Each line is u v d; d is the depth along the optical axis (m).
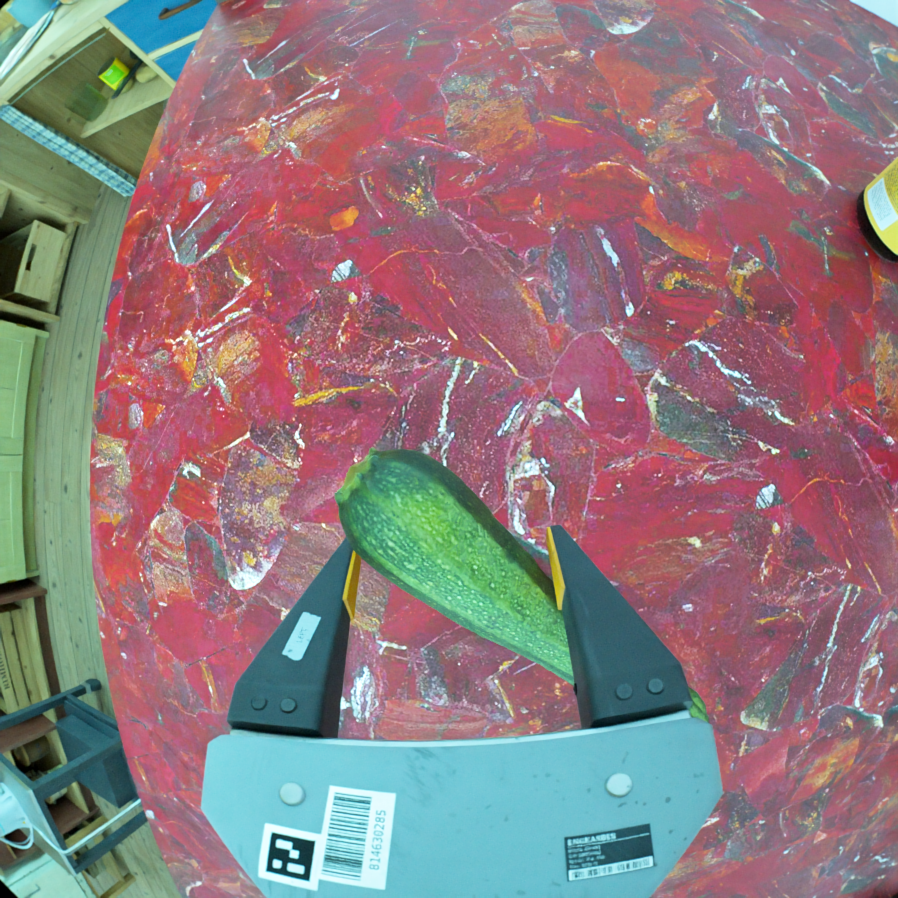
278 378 0.273
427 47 0.268
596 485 0.243
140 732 0.289
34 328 1.491
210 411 0.280
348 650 0.261
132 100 0.883
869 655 0.209
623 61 0.246
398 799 0.082
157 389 0.289
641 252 0.243
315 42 0.284
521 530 0.249
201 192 0.291
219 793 0.081
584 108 0.249
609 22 0.248
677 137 0.240
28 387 1.402
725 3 0.232
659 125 0.242
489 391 0.254
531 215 0.253
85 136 0.932
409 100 0.268
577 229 0.249
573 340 0.247
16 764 1.295
